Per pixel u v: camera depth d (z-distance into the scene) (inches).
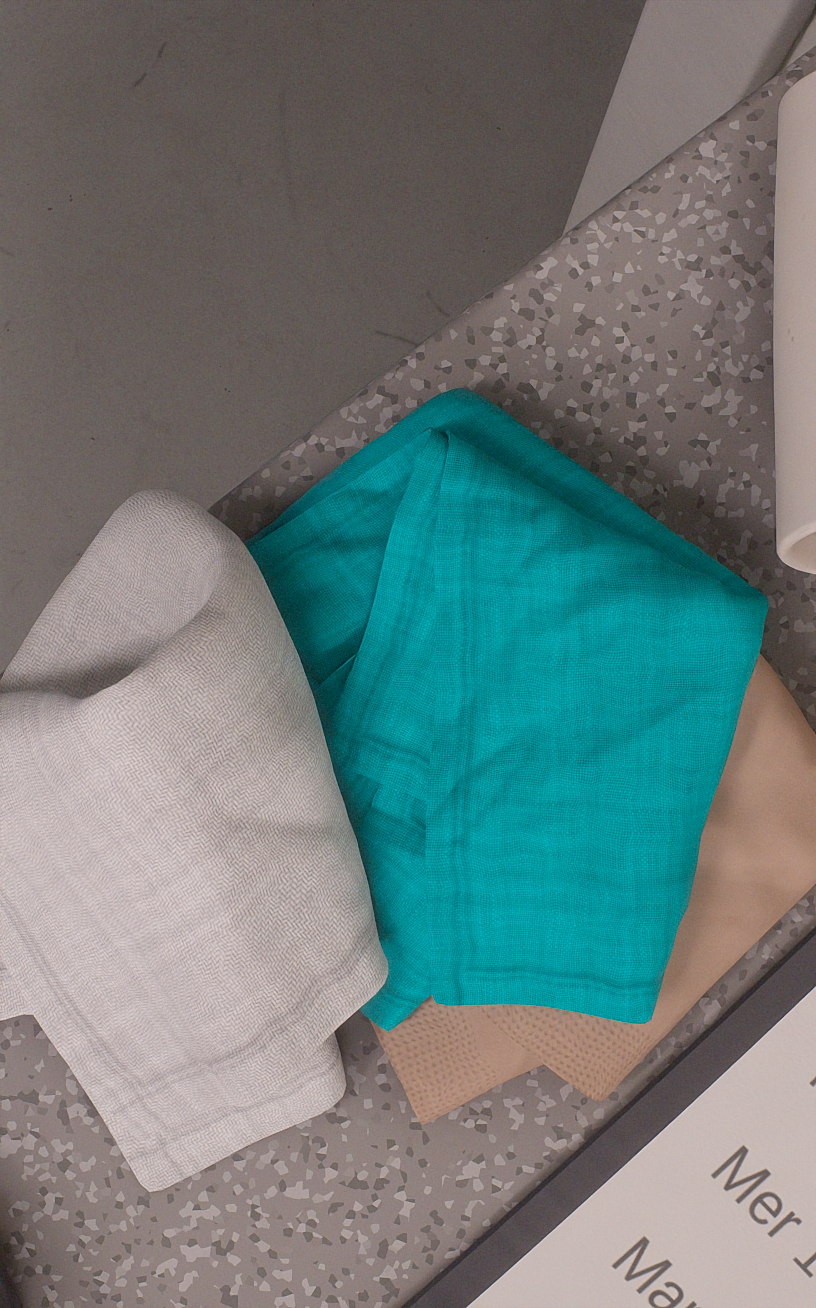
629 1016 19.14
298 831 18.78
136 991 19.37
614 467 20.65
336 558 19.96
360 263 57.24
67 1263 20.27
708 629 18.82
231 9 57.53
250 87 57.43
